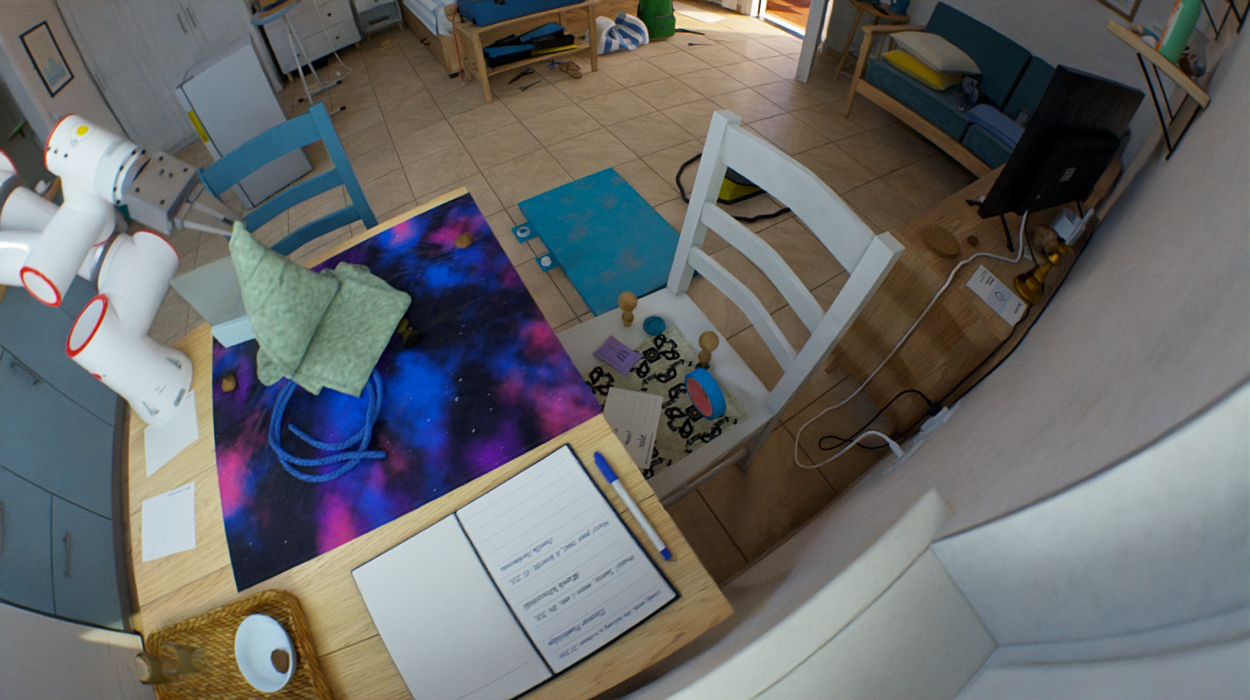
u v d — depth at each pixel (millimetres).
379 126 2360
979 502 236
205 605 381
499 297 646
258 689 310
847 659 214
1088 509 129
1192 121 307
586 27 2826
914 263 880
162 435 513
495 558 443
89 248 328
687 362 917
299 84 2997
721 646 389
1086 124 671
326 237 1828
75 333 374
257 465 498
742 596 647
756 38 2978
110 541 892
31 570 461
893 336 1032
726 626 481
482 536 456
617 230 1716
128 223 2142
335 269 633
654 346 939
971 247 885
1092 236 919
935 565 240
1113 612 115
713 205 807
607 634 400
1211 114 209
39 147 1294
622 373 896
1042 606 162
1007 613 190
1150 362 139
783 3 3635
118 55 1691
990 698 139
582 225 1735
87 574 702
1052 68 1424
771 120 2252
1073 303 494
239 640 342
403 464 510
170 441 508
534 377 575
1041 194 793
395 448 521
